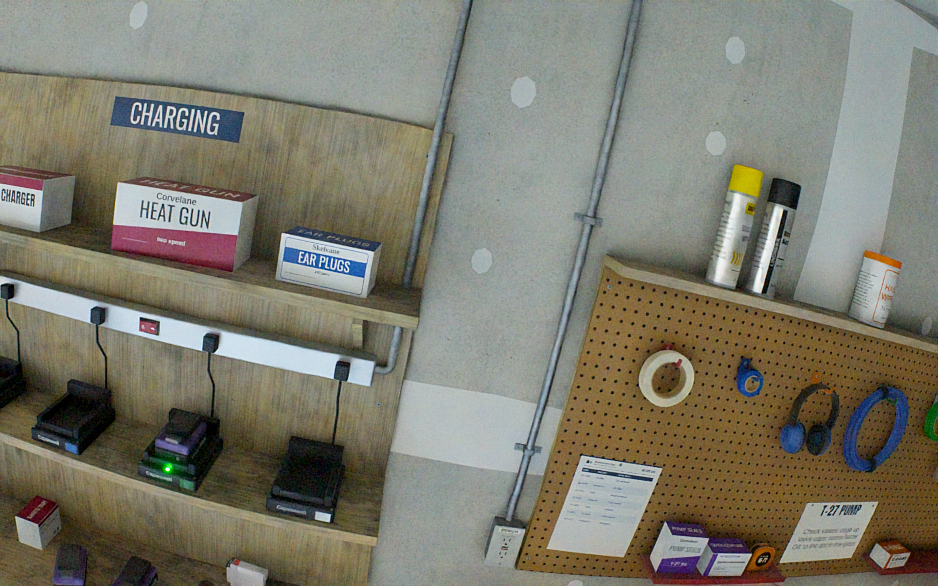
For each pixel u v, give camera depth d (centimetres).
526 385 123.8
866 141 116.0
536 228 116.1
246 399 118.3
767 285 111.5
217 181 107.3
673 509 132.0
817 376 126.1
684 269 120.2
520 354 122.1
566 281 119.1
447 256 116.2
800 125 114.3
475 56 107.3
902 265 124.3
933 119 115.7
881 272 113.0
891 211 120.7
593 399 123.1
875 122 115.0
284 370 117.3
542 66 108.5
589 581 138.4
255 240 110.7
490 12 105.3
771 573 131.1
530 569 133.1
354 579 131.1
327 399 119.5
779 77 111.5
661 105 111.7
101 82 99.9
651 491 130.0
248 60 104.0
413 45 105.9
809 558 141.5
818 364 125.9
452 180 112.7
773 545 138.5
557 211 115.5
